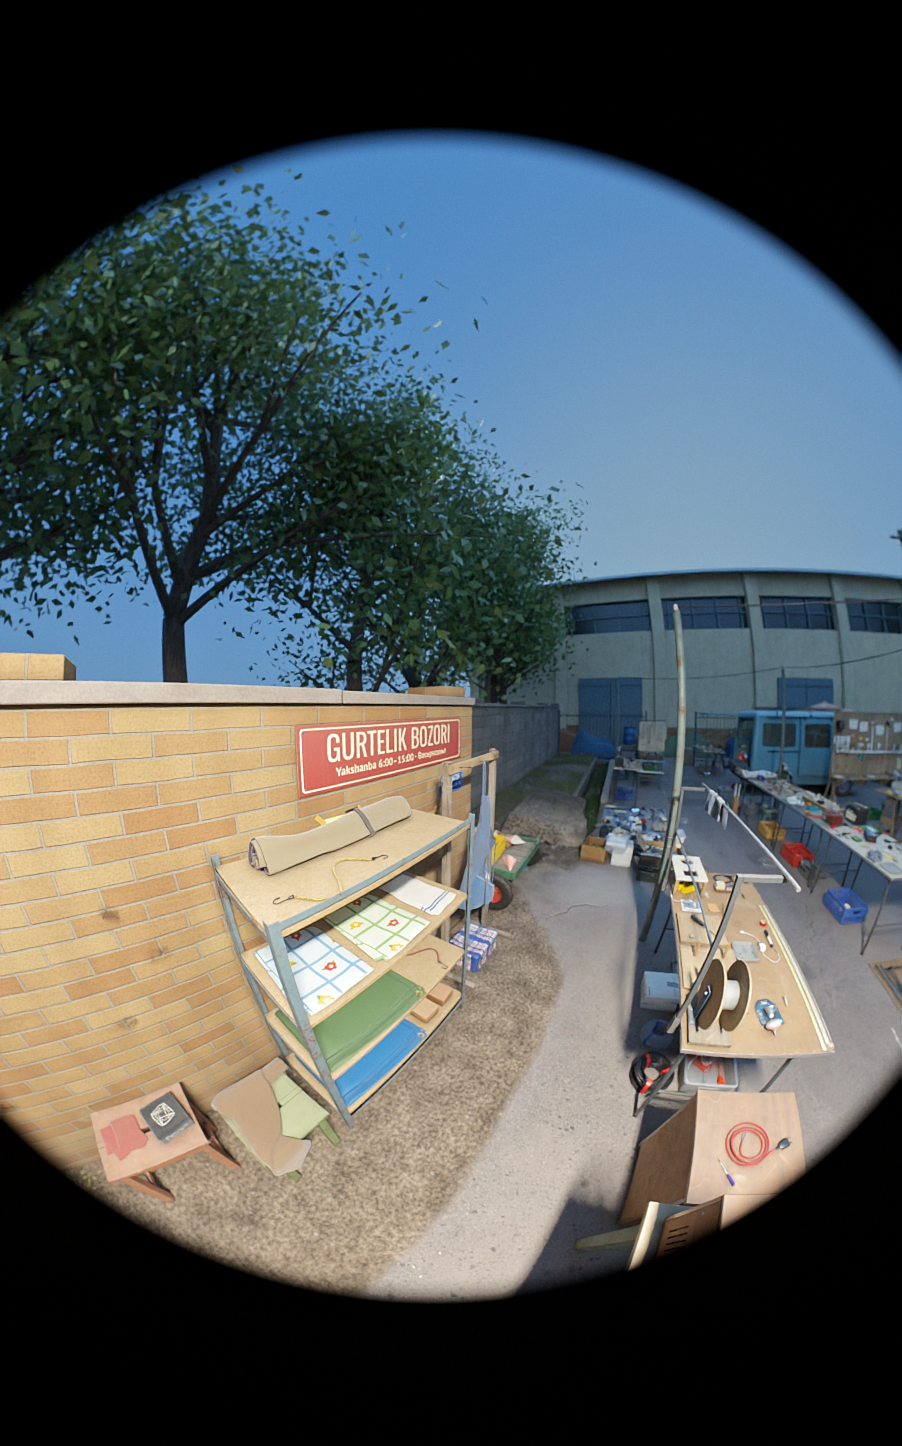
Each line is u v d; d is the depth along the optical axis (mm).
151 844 655
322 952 898
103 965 422
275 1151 276
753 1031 361
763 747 4223
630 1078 673
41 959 263
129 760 625
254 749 983
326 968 819
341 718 1321
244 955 805
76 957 360
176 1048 494
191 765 790
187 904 716
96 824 521
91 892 466
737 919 945
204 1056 564
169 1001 556
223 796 877
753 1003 466
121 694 589
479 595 4598
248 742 964
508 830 4211
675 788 1683
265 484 3013
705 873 1392
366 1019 889
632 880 2621
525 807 4485
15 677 338
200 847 790
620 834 3751
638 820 4205
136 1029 414
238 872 793
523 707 7029
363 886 784
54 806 422
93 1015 319
